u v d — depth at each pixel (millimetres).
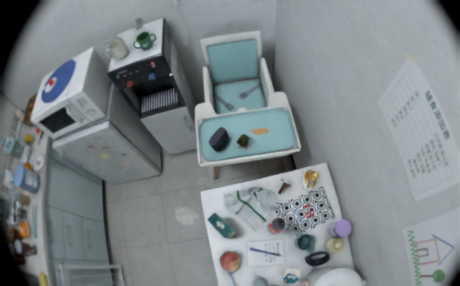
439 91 304
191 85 1699
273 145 1044
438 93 309
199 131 1081
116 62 947
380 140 587
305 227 915
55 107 826
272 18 1255
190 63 1486
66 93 826
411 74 381
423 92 357
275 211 954
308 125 1231
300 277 835
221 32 1297
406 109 436
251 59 1291
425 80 339
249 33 1151
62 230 1037
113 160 1365
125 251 1586
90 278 1136
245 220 944
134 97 1267
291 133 1061
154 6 995
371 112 605
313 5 740
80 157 1215
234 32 1317
